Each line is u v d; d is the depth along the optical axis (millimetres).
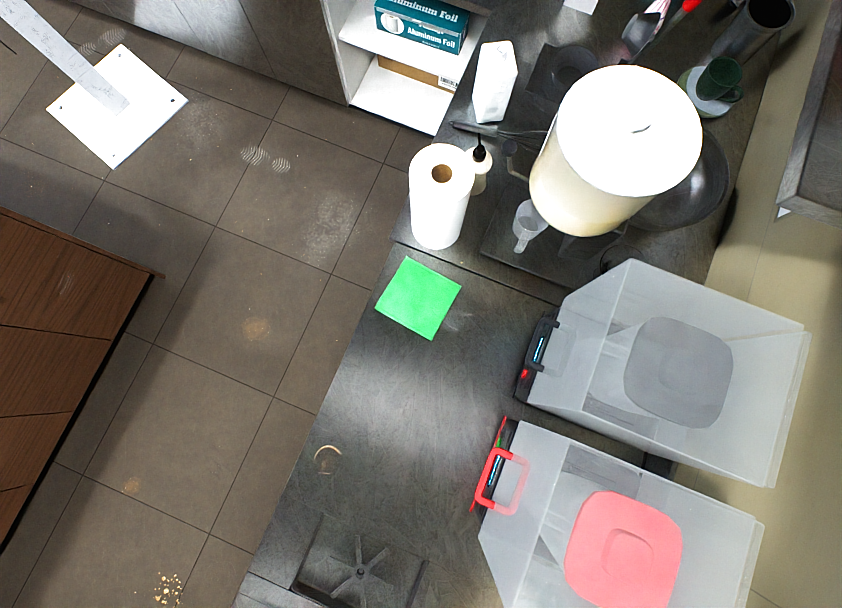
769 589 603
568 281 1045
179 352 1926
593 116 624
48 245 1387
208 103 2157
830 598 525
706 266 1076
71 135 2122
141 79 2166
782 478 652
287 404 1886
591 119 623
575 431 1001
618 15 1211
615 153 613
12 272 1311
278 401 1888
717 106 1146
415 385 1019
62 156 2101
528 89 1157
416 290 1049
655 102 628
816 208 476
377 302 1056
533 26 1203
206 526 1793
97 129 2114
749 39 1081
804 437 644
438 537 958
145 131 2113
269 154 2106
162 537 1784
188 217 2045
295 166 2095
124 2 1963
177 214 2047
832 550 544
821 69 514
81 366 1718
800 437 651
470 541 956
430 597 935
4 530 1671
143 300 1969
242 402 1887
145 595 1744
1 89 2168
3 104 2152
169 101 2144
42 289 1427
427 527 961
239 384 1901
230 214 2048
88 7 2133
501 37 1196
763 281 869
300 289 1981
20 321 1397
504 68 970
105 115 2128
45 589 1747
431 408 1009
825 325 686
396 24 1611
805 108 514
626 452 993
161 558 1770
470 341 1039
